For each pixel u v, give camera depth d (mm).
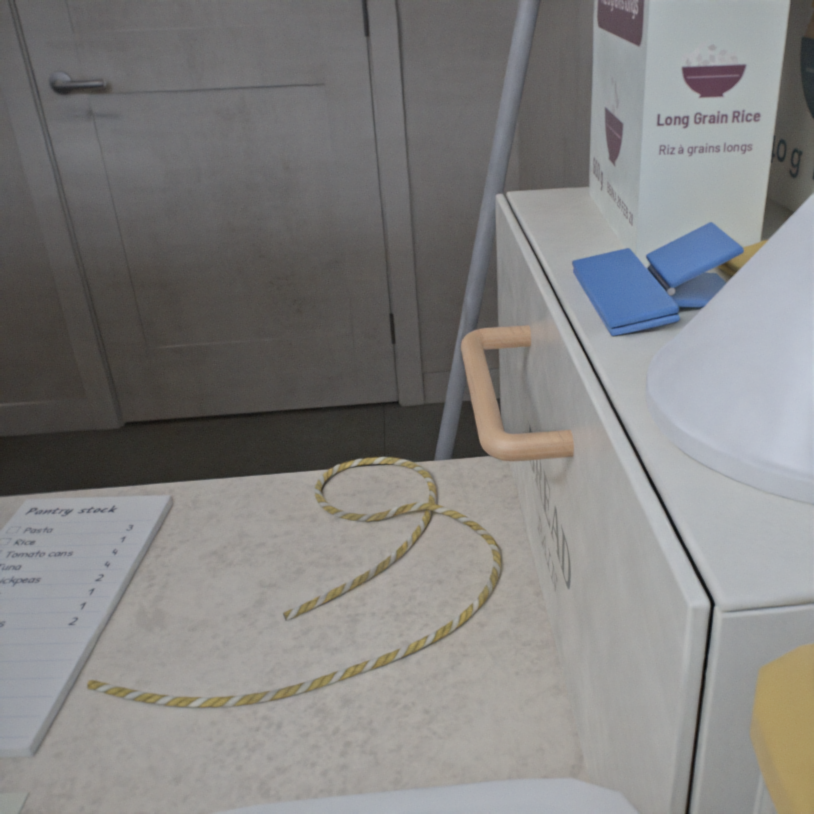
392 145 2262
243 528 508
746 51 343
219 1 2085
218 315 2450
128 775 357
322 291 2450
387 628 430
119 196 2269
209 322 2456
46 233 2270
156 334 2456
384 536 497
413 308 2478
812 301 223
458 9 2144
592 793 181
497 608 440
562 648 376
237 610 445
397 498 531
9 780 357
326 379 2571
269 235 2360
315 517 516
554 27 1703
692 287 341
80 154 2204
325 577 466
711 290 340
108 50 2101
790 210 449
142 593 459
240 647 421
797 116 433
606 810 177
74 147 2195
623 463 240
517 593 450
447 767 356
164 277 2382
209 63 2139
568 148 1658
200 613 444
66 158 2205
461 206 2374
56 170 2215
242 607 447
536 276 375
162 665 412
